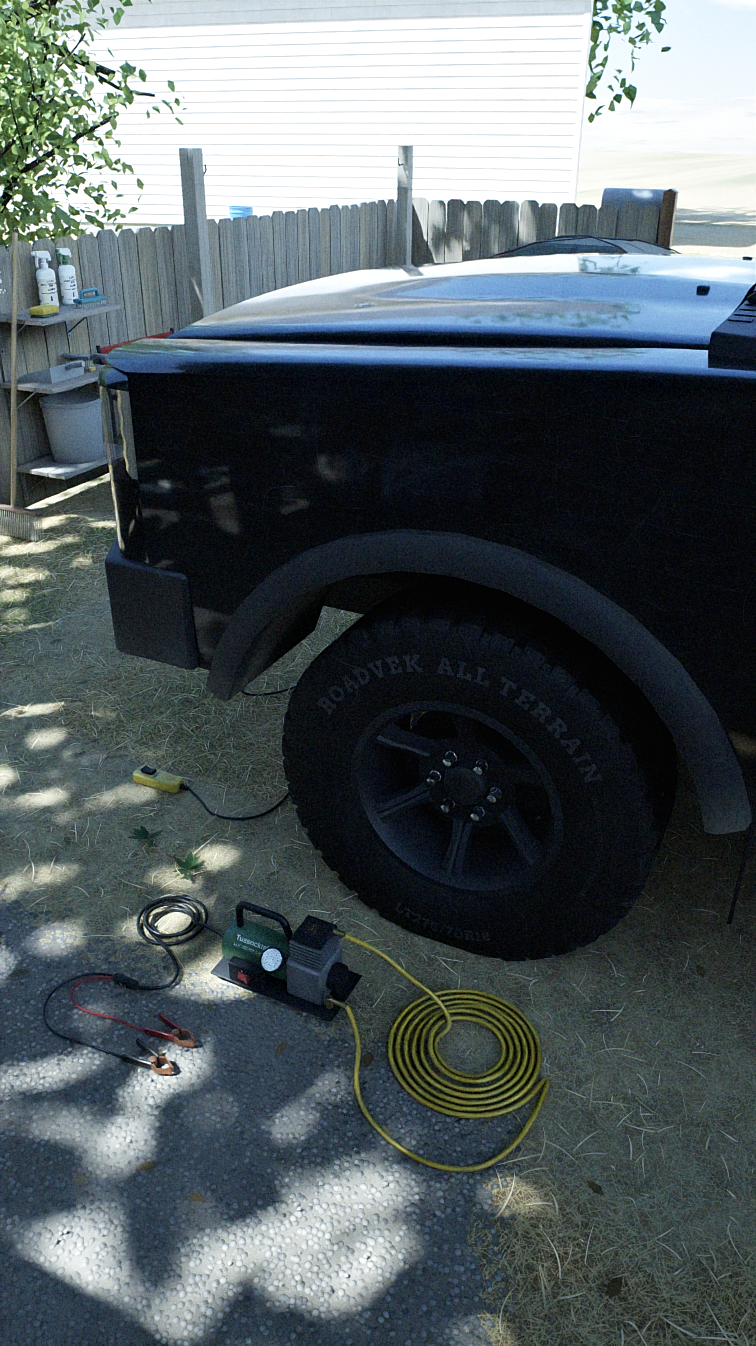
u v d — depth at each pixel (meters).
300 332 1.976
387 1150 1.767
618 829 1.876
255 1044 1.981
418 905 2.198
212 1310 1.521
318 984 2.005
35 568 4.145
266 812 2.642
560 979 2.130
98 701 3.159
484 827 2.209
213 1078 1.907
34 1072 1.915
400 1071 1.920
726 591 1.567
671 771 2.039
